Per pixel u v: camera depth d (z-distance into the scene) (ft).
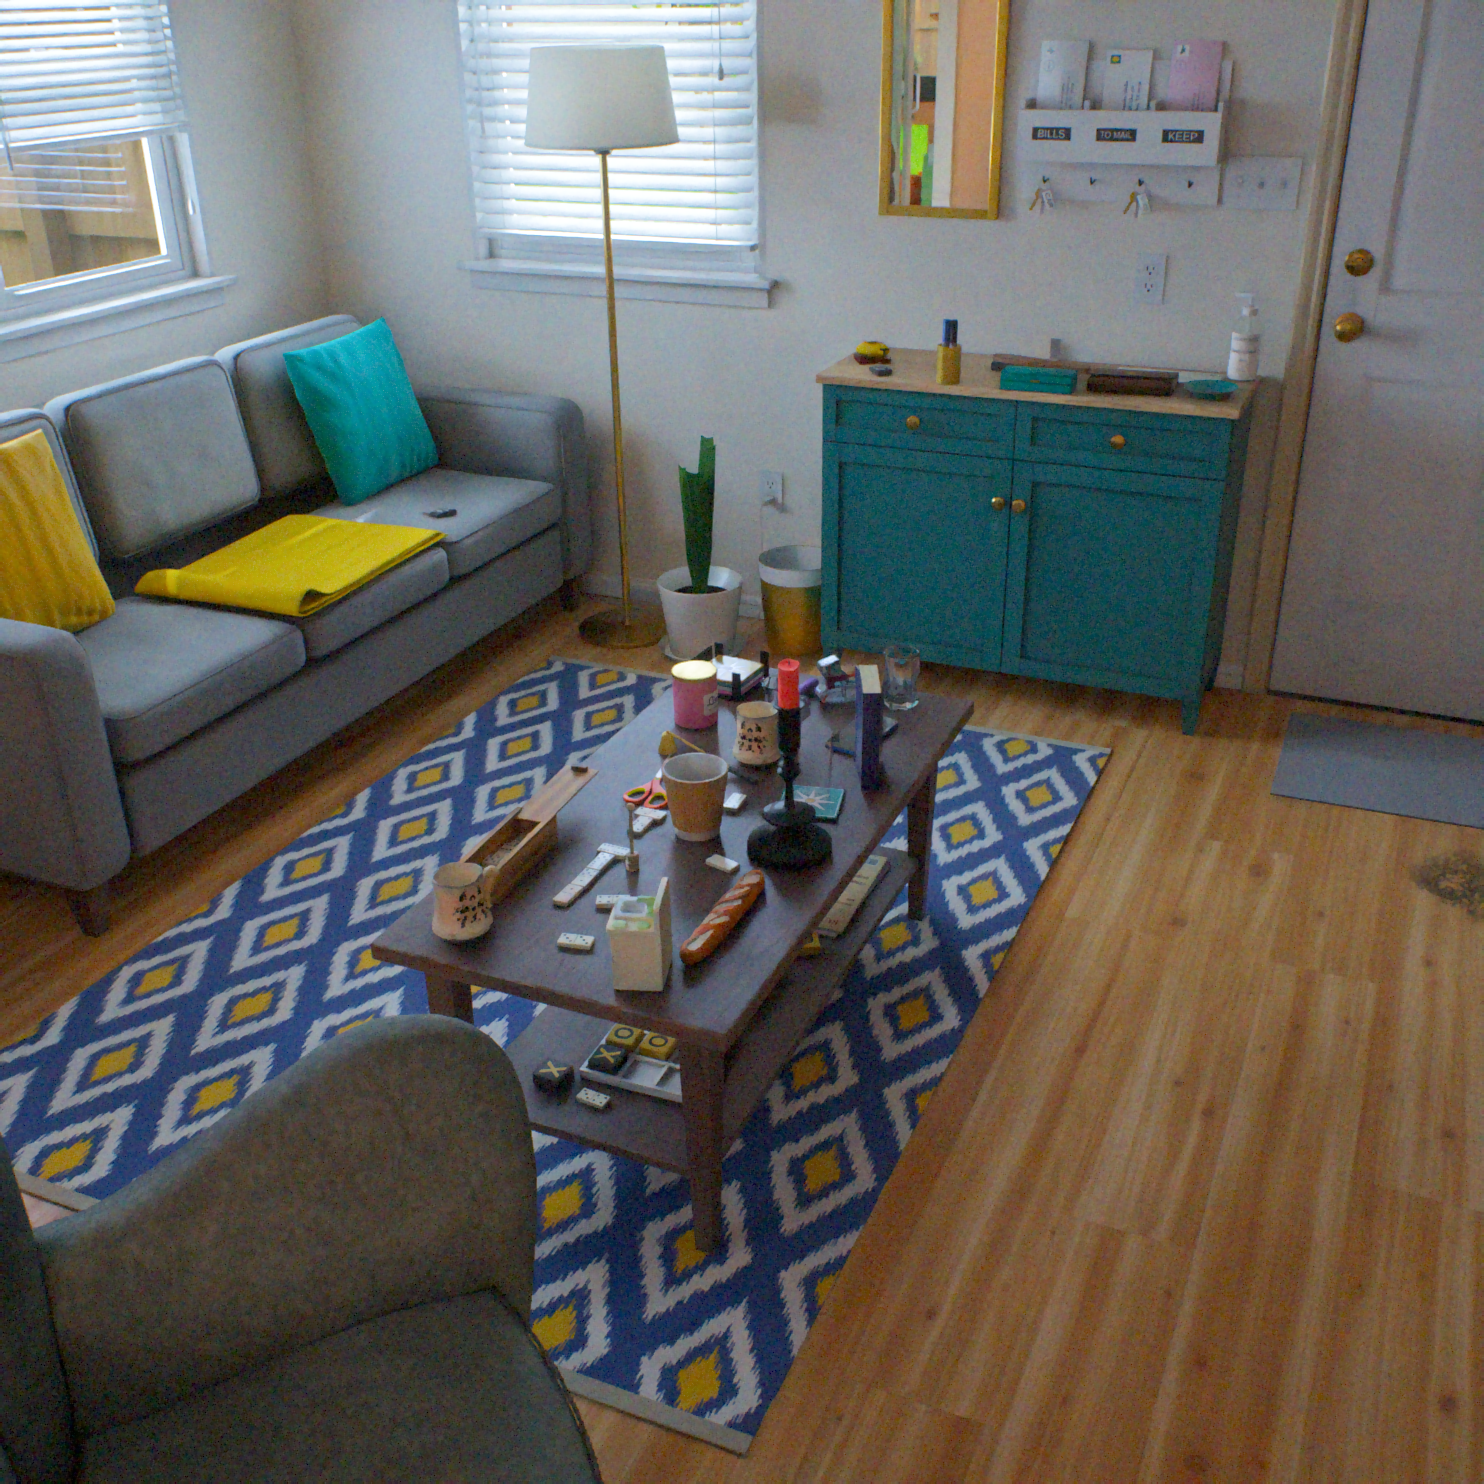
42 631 9.179
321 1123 5.100
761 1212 7.606
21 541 10.305
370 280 14.907
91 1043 8.912
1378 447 11.838
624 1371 6.752
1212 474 11.289
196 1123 8.271
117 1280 4.970
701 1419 6.520
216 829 11.182
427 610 12.482
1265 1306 7.043
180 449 12.145
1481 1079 8.450
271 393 13.010
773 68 12.515
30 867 9.643
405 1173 5.210
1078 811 11.179
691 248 13.343
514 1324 5.411
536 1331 6.960
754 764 8.607
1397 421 11.707
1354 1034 8.823
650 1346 6.873
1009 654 12.534
